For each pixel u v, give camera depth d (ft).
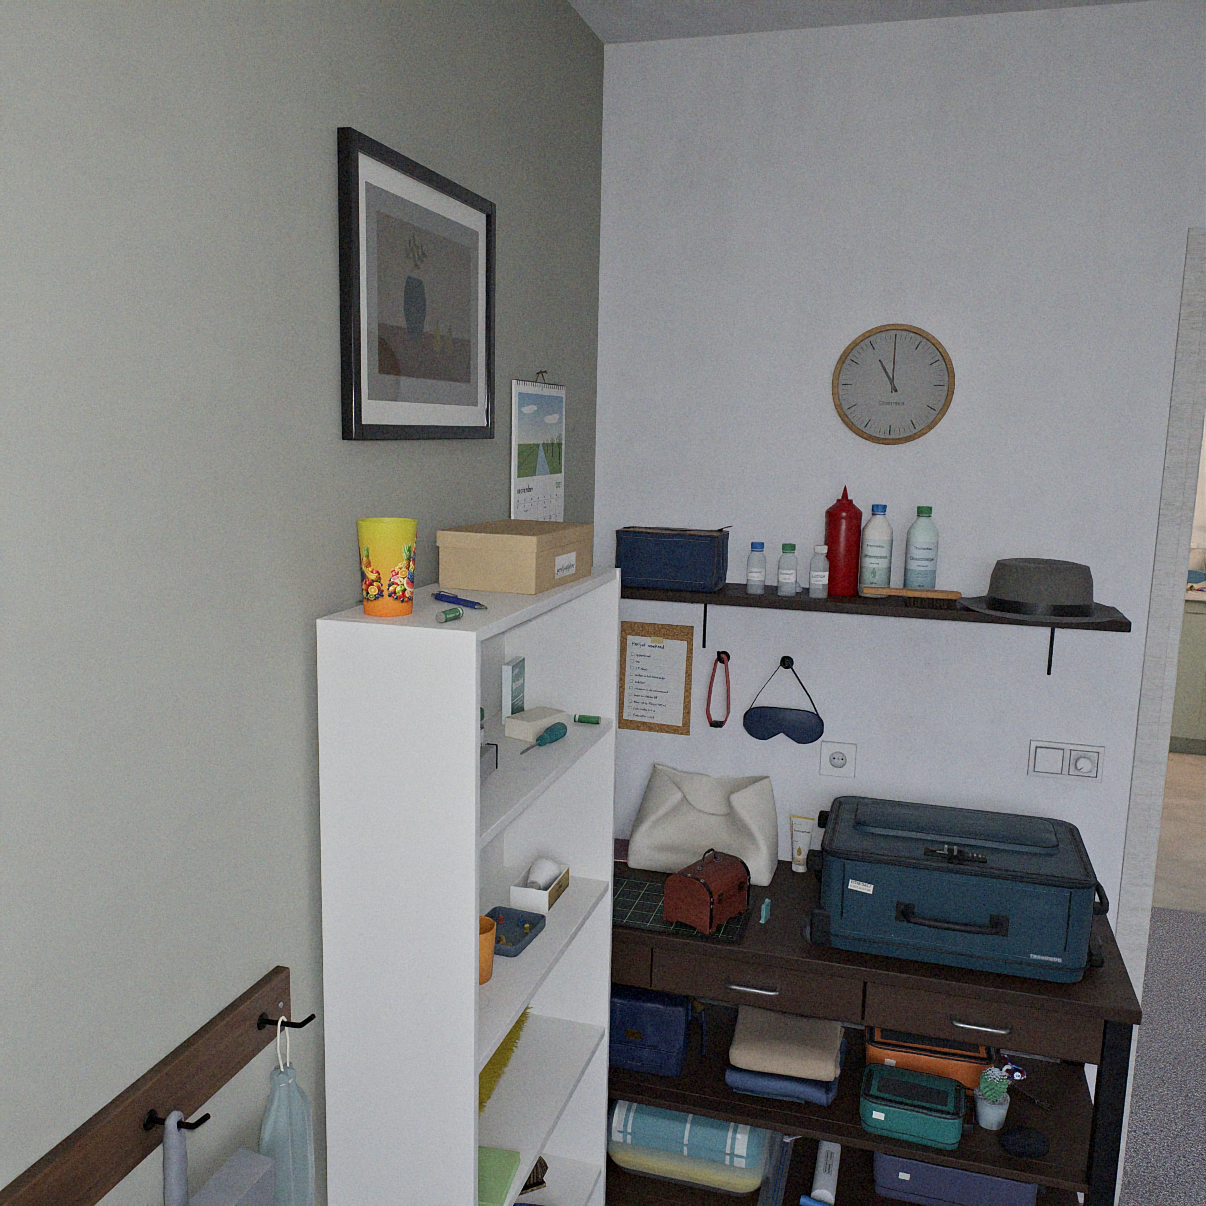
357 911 4.813
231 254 4.014
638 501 8.535
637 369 8.385
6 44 3.001
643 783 8.868
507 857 7.005
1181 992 11.506
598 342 8.442
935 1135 7.017
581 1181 6.982
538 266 7.086
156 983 3.879
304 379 4.535
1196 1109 9.500
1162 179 7.196
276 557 4.425
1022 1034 6.690
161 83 3.599
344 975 4.883
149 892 3.810
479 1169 5.522
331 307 4.700
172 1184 3.754
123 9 3.413
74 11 3.224
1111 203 7.301
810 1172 8.044
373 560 4.696
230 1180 4.025
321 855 4.825
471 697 4.500
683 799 8.406
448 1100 4.821
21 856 3.244
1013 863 6.798
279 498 4.417
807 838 8.312
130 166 3.487
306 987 4.877
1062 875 6.625
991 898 6.697
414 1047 4.832
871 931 6.934
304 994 4.865
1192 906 13.634
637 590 7.947
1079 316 7.456
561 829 6.866
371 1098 4.939
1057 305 7.485
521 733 6.142
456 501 6.090
